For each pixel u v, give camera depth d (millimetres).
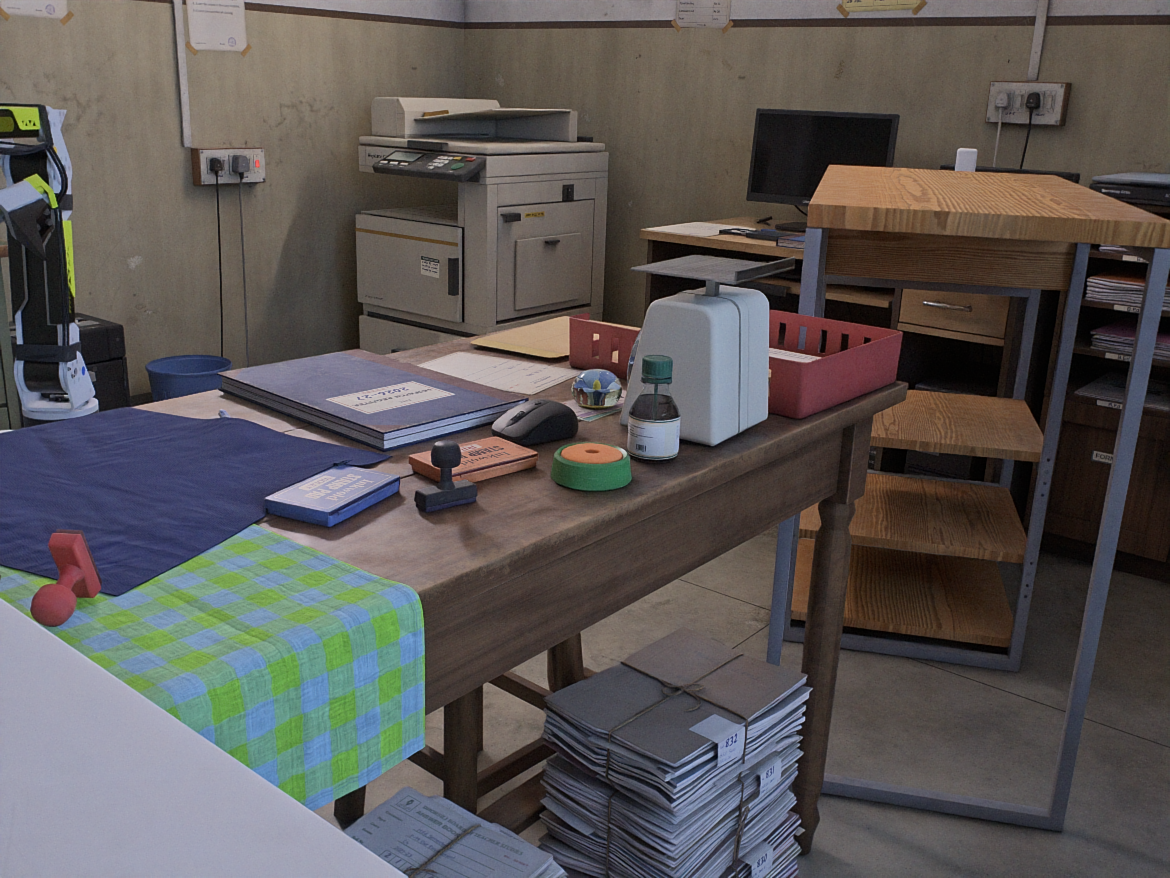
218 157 3601
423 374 1427
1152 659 2426
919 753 2047
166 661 750
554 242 3751
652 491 1104
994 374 3044
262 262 3874
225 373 1399
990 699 2241
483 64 4345
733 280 1174
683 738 1417
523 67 4225
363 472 1082
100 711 247
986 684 2297
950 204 1703
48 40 3161
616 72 3969
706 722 1456
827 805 1888
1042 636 2513
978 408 2535
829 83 3485
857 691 2253
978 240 2146
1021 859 1769
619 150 4033
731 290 1300
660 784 1383
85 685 257
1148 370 1603
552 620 1097
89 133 3309
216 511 1007
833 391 1411
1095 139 3047
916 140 3353
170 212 3565
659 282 3351
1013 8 3106
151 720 244
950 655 2372
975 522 2463
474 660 1015
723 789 1488
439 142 3542
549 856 1201
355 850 205
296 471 1121
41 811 213
